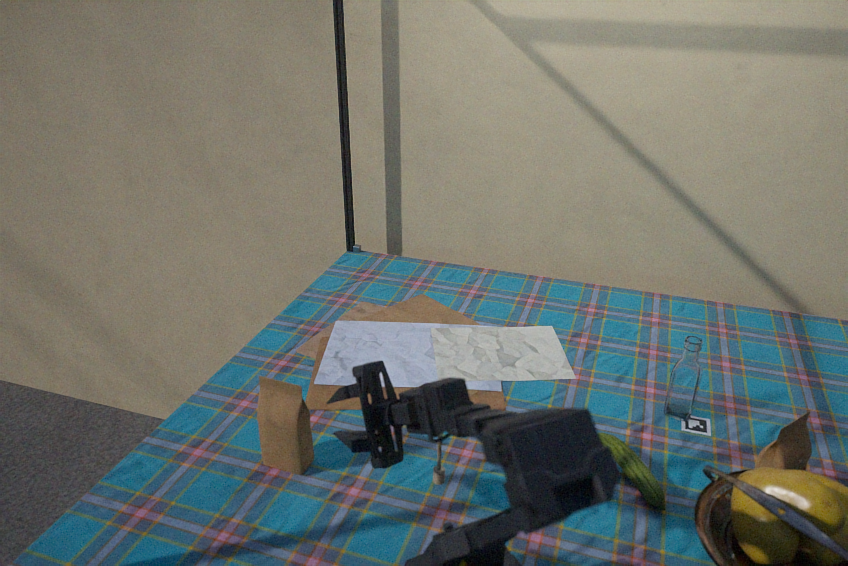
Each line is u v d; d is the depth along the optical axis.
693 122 1.602
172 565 0.985
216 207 2.158
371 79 1.809
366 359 1.461
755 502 0.898
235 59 1.911
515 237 1.874
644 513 1.077
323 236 2.075
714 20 1.498
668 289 1.798
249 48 1.883
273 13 1.816
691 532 1.043
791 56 1.481
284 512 1.077
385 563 0.989
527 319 1.624
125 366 2.631
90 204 2.324
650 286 1.811
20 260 2.560
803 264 1.661
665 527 1.051
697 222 1.699
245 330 2.347
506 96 1.715
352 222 1.941
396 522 1.059
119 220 2.313
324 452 1.202
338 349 1.496
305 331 1.572
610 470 0.607
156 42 1.968
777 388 1.378
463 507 1.087
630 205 1.734
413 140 1.846
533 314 1.646
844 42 1.439
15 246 2.535
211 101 1.995
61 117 2.200
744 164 1.606
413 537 1.032
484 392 1.361
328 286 1.775
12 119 2.270
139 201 2.248
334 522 1.059
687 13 1.508
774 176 1.596
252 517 1.067
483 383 1.383
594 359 1.471
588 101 1.657
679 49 1.544
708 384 1.389
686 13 1.509
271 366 1.443
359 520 1.062
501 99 1.722
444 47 1.711
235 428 1.261
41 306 2.636
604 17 1.565
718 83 1.549
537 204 1.812
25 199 2.412
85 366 2.708
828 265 1.644
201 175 2.122
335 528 1.048
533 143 1.745
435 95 1.772
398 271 1.856
